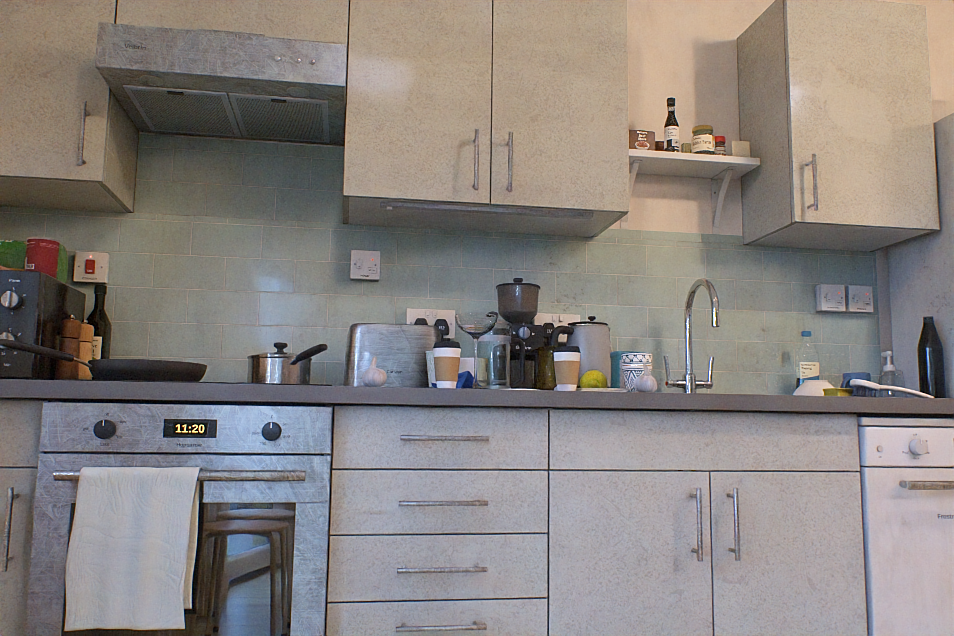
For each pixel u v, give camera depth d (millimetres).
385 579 1837
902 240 2629
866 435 2059
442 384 1896
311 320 2449
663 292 2646
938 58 2945
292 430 1804
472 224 2493
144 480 1680
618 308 2614
